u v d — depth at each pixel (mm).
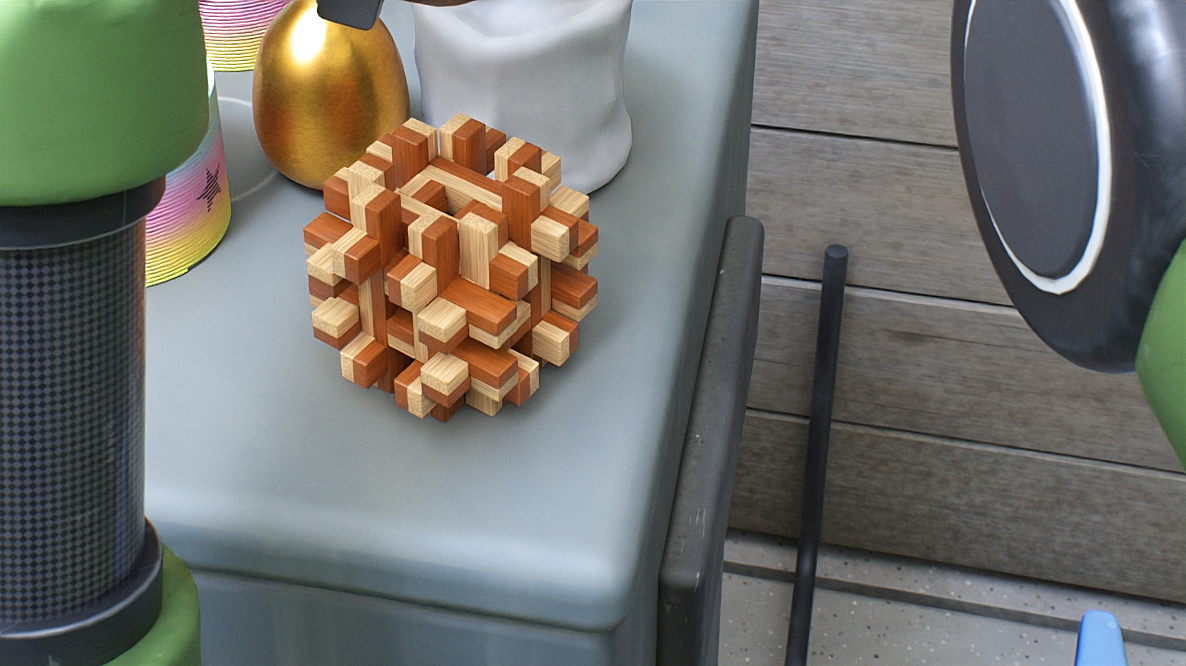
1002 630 1437
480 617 590
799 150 1278
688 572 713
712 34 758
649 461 597
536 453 594
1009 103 413
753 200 1310
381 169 587
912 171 1269
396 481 587
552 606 568
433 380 578
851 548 1496
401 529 574
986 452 1391
